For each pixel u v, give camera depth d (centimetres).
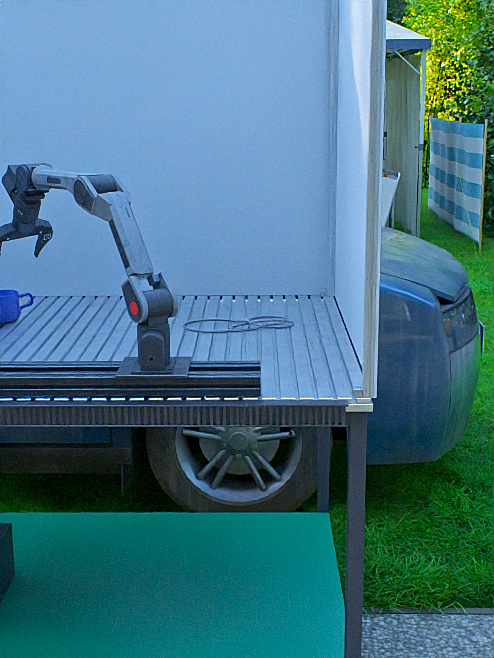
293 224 276.1
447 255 387.3
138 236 191.2
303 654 218.3
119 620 233.1
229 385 187.3
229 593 245.2
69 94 268.5
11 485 364.9
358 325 212.7
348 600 196.8
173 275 280.1
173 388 187.1
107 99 268.6
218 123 269.7
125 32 264.3
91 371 190.4
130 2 262.4
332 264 276.7
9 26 264.4
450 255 391.6
